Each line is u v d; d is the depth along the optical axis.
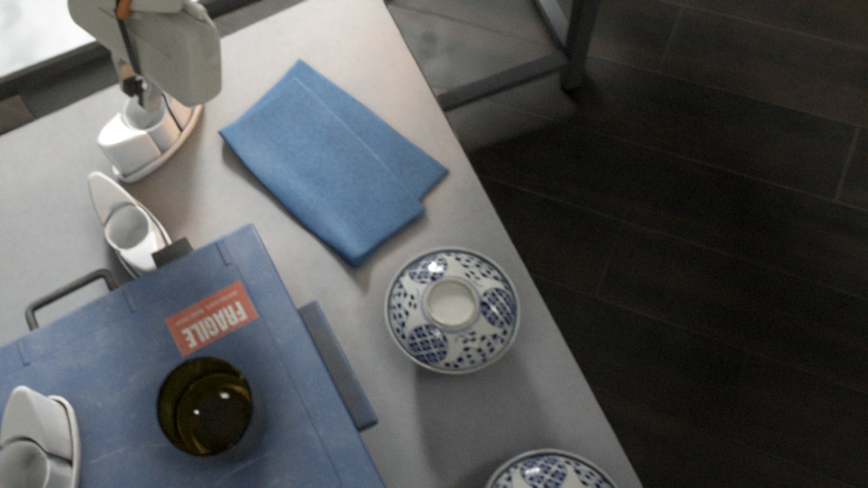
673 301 1.752
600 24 1.969
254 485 0.841
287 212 1.095
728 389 1.680
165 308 0.918
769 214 1.761
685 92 1.877
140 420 0.887
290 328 0.882
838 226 1.725
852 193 1.738
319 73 1.141
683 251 1.777
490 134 1.948
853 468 1.593
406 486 0.963
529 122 1.936
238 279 0.909
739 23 1.897
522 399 0.963
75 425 0.886
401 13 2.092
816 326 1.679
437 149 1.076
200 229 1.115
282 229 1.090
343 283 1.050
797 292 1.705
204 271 0.922
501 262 1.015
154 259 0.958
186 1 0.859
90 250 1.142
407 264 0.976
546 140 1.914
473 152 1.944
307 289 1.058
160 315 0.917
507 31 2.015
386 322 0.961
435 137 1.081
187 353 0.897
